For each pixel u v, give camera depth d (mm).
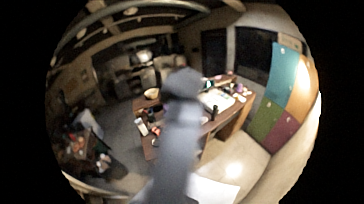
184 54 3210
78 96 1743
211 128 594
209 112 741
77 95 1686
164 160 63
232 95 943
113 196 308
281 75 497
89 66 1693
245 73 1538
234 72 1678
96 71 3021
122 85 2709
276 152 627
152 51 6477
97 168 489
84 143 533
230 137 1306
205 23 1616
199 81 154
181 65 3087
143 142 526
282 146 537
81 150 421
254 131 1156
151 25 2169
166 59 2993
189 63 3200
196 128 87
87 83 1919
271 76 662
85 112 1004
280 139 595
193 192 255
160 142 78
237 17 820
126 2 364
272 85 688
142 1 493
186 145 74
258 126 1062
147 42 4127
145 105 691
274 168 374
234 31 1117
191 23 2030
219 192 227
